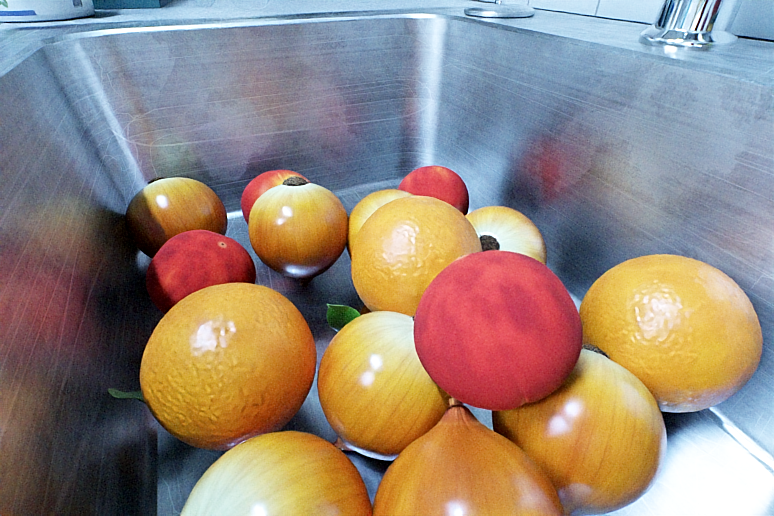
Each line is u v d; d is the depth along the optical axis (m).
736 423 0.230
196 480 0.210
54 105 0.261
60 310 0.186
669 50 0.243
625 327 0.195
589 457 0.160
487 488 0.137
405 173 0.485
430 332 0.156
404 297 0.220
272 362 0.179
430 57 0.417
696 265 0.198
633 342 0.192
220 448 0.184
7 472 0.125
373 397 0.178
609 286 0.211
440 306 0.156
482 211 0.288
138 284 0.306
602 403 0.165
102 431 0.187
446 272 0.168
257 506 0.132
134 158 0.354
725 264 0.220
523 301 0.145
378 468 0.215
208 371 0.167
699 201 0.225
